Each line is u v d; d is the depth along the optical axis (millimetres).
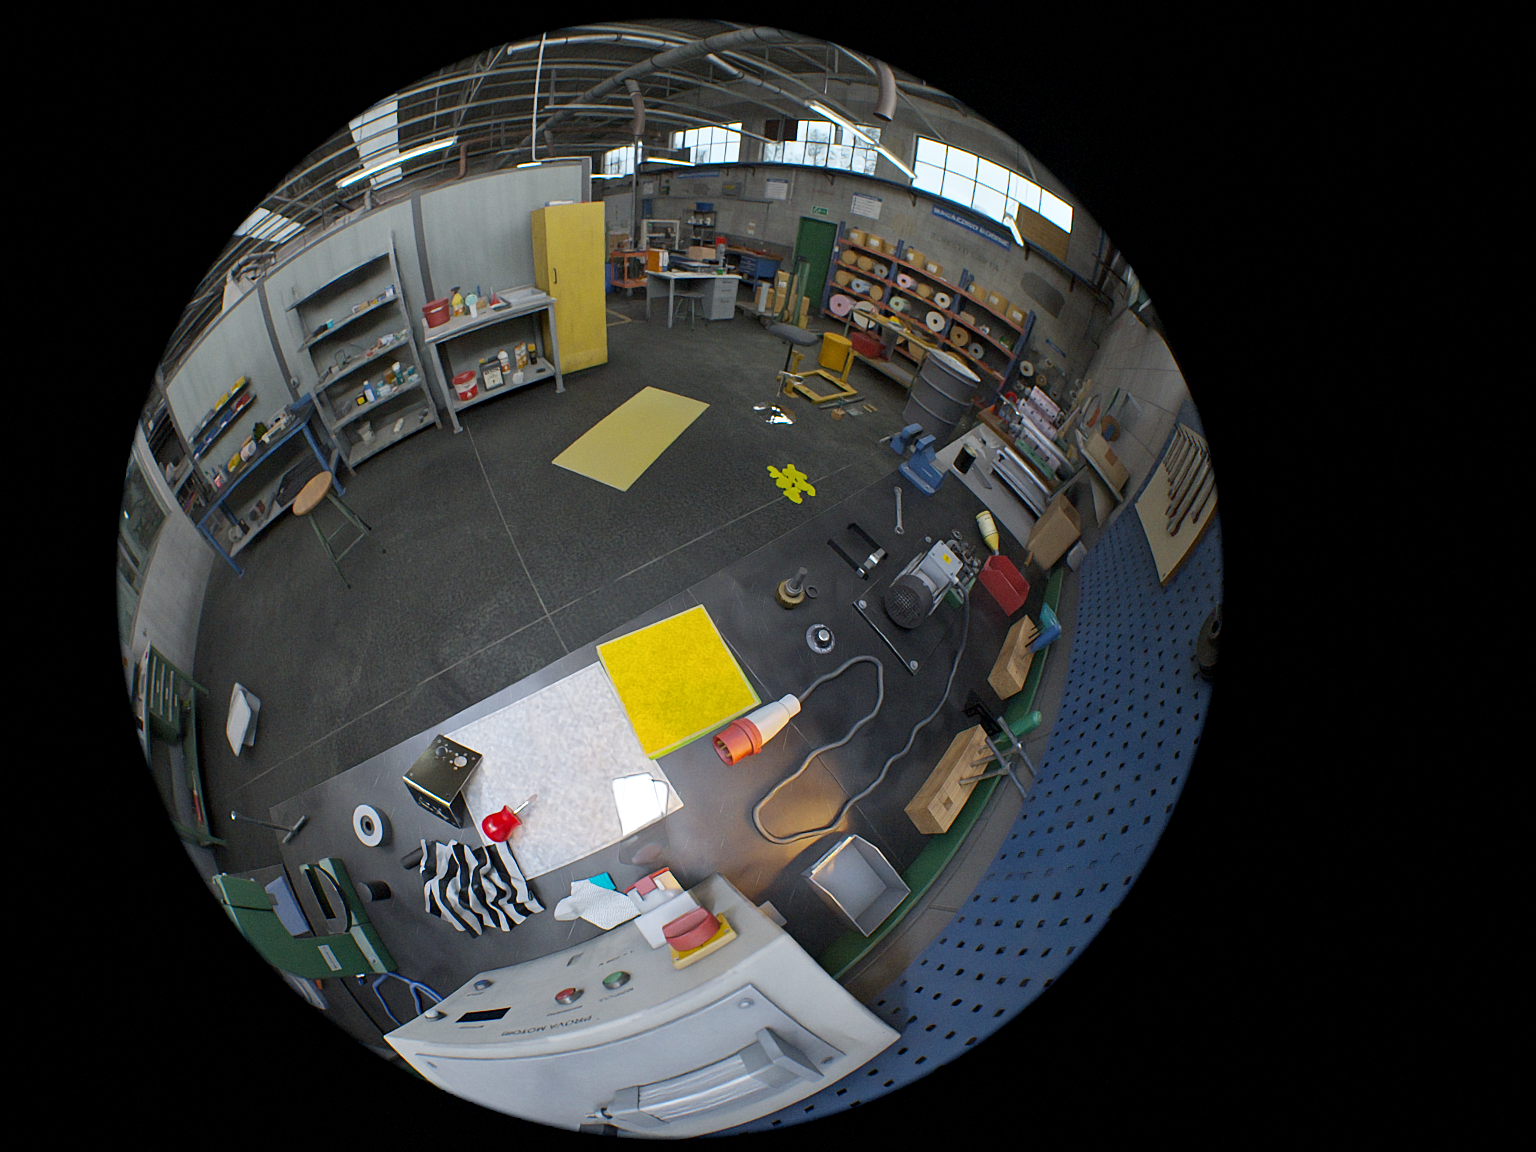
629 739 552
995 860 243
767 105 2049
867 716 574
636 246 8098
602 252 2129
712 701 595
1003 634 688
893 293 4206
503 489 2135
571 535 1944
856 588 745
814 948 340
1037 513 993
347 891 274
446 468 2259
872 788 496
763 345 3825
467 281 1995
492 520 1985
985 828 347
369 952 196
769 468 2356
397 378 2043
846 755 545
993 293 2438
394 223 1130
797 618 697
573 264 2103
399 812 425
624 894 409
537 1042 88
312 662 1356
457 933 315
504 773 500
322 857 309
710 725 571
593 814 478
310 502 1227
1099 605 395
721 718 578
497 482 2172
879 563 790
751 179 4438
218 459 1118
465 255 1786
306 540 1845
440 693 1401
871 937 293
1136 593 246
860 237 3650
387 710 1310
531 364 2842
